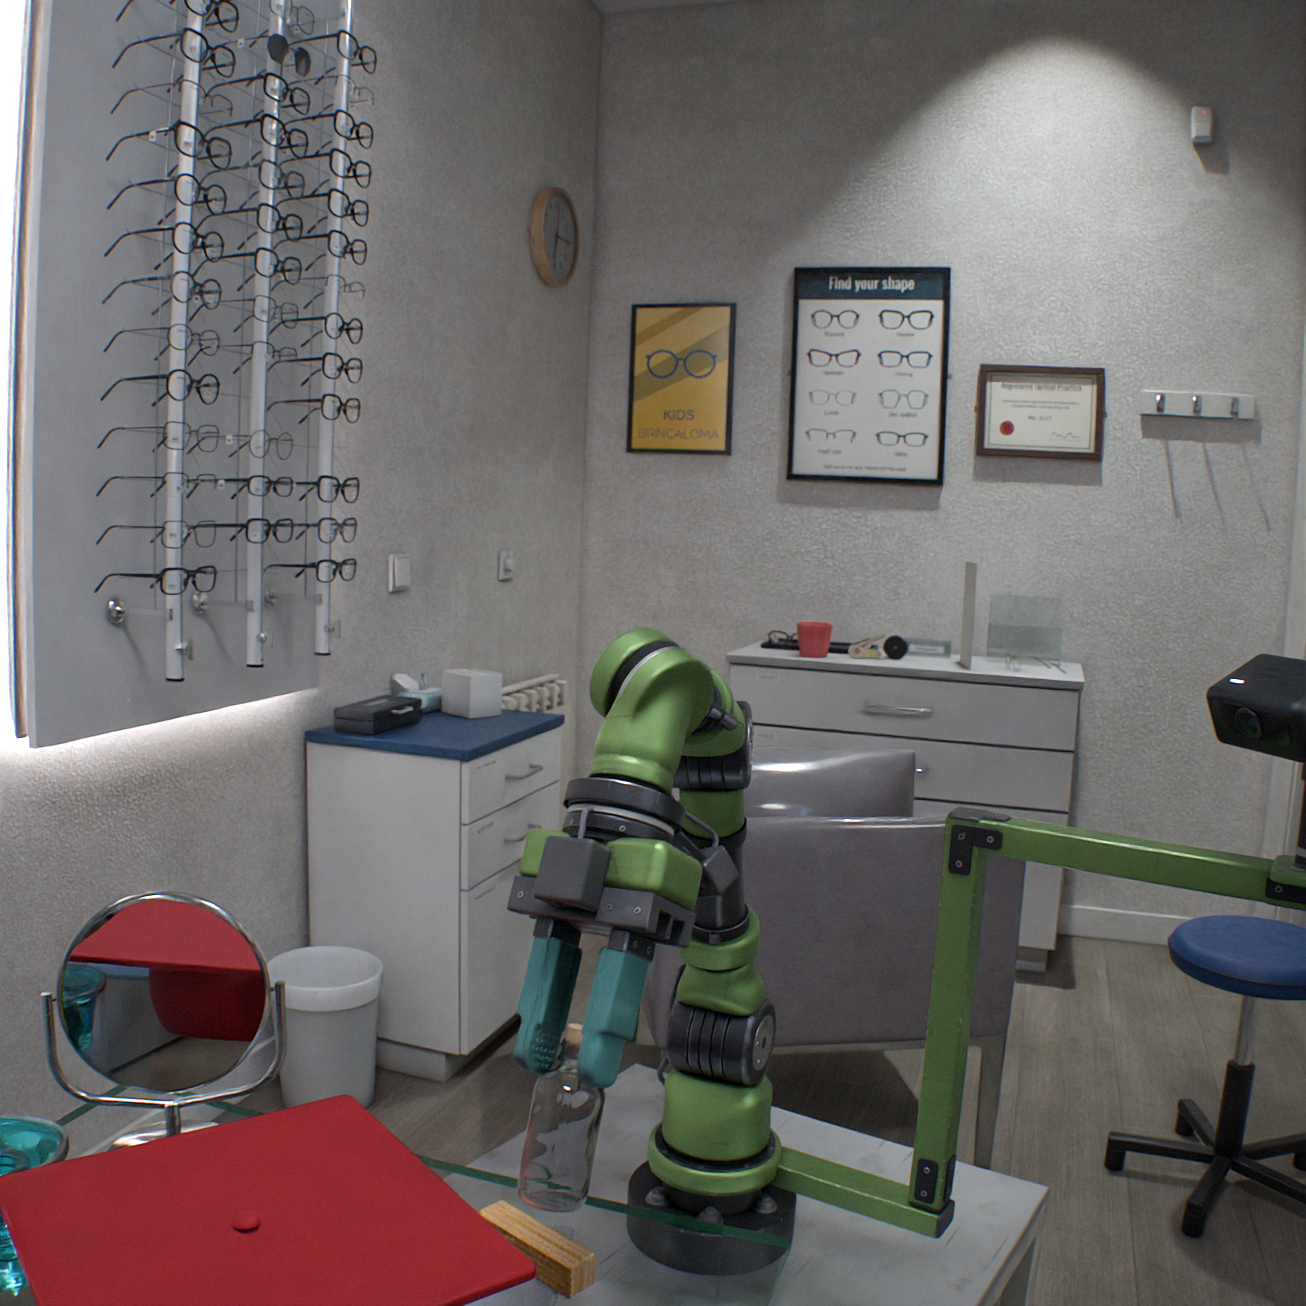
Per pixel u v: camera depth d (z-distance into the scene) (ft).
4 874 5.971
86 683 6.104
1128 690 11.731
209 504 6.965
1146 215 11.186
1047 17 11.265
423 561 10.111
